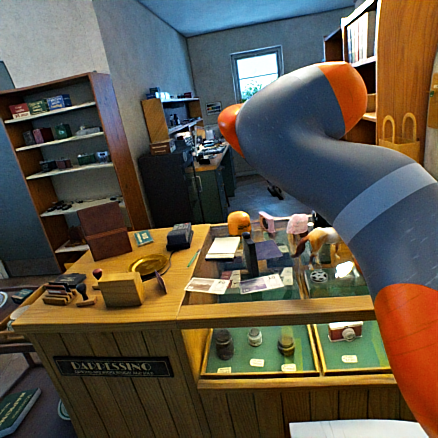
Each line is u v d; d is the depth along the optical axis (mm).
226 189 4691
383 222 327
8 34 2268
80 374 961
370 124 2151
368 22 1590
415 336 273
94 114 2406
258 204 4200
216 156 3476
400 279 301
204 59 5162
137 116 2739
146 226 2677
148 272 1038
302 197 417
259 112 429
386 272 318
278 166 411
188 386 930
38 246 3020
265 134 416
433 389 255
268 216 1214
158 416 1014
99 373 946
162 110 2843
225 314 790
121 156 2351
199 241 1236
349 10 4637
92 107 2386
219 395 931
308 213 3622
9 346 1112
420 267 288
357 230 353
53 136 2387
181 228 1268
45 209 2574
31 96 2402
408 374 277
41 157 2580
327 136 398
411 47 1426
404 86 1493
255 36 4936
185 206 2690
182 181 2600
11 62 2340
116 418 1049
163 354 889
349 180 355
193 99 4227
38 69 2335
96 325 847
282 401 912
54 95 2379
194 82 5326
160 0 3090
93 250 1198
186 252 1161
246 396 921
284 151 400
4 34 2272
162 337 862
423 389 263
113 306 902
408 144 1358
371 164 348
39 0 2156
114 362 915
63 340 920
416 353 269
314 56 4952
